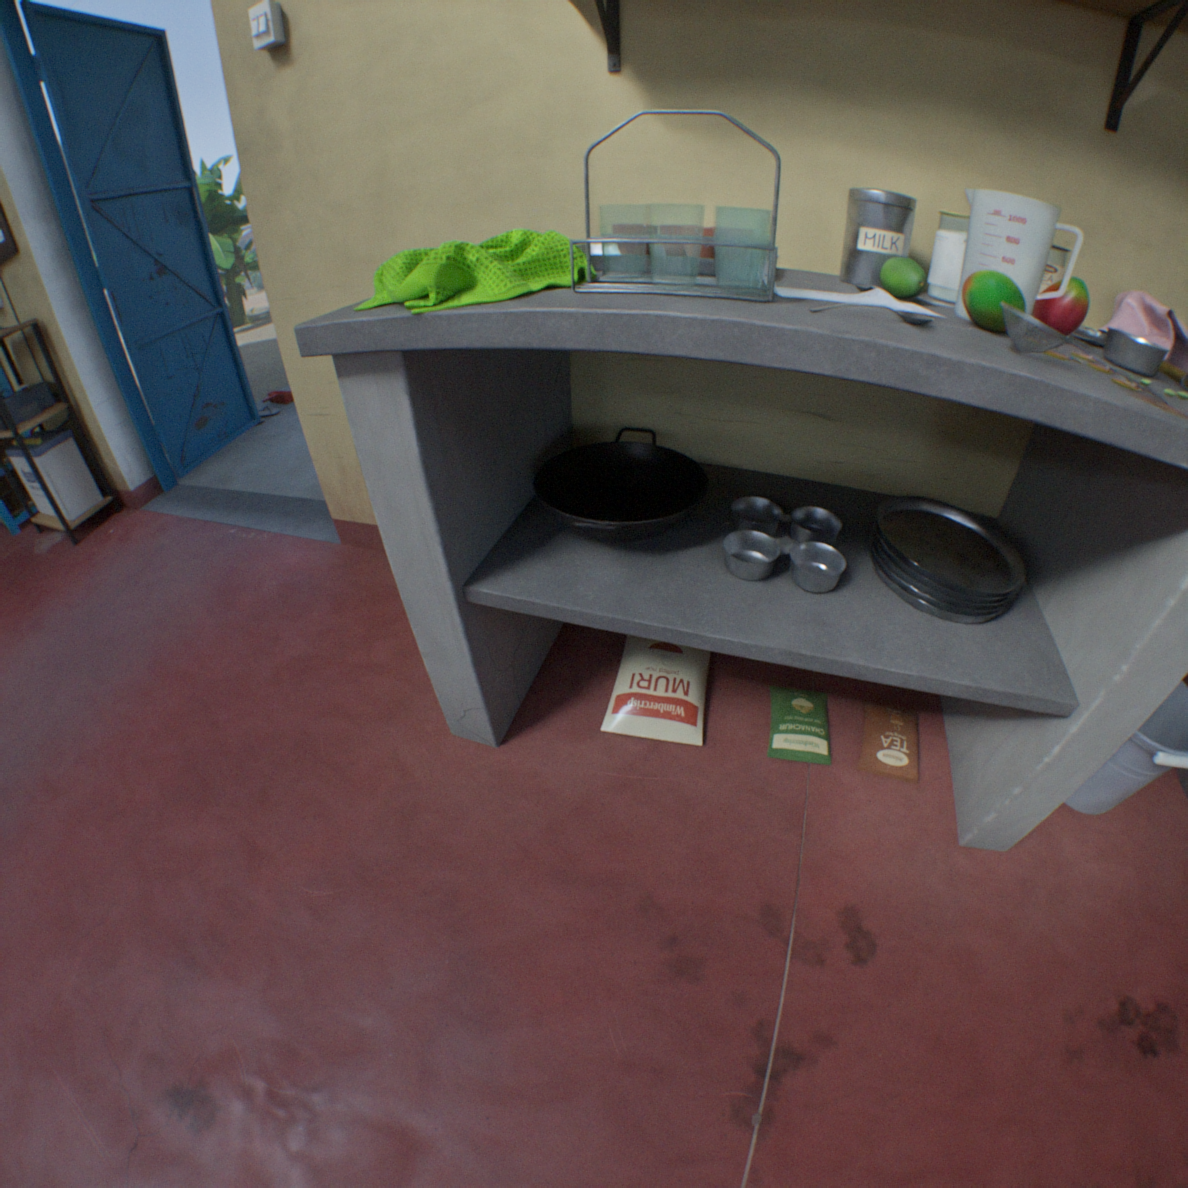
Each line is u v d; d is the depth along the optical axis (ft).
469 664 2.807
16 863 2.314
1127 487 1.640
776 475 3.334
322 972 2.200
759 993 2.159
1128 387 1.154
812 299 1.622
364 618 4.319
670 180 2.380
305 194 2.862
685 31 1.807
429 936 2.408
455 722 3.286
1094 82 1.306
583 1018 2.109
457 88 2.240
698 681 3.484
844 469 3.180
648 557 2.663
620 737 3.399
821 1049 1.908
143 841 2.634
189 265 5.954
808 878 2.607
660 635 2.327
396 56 2.137
